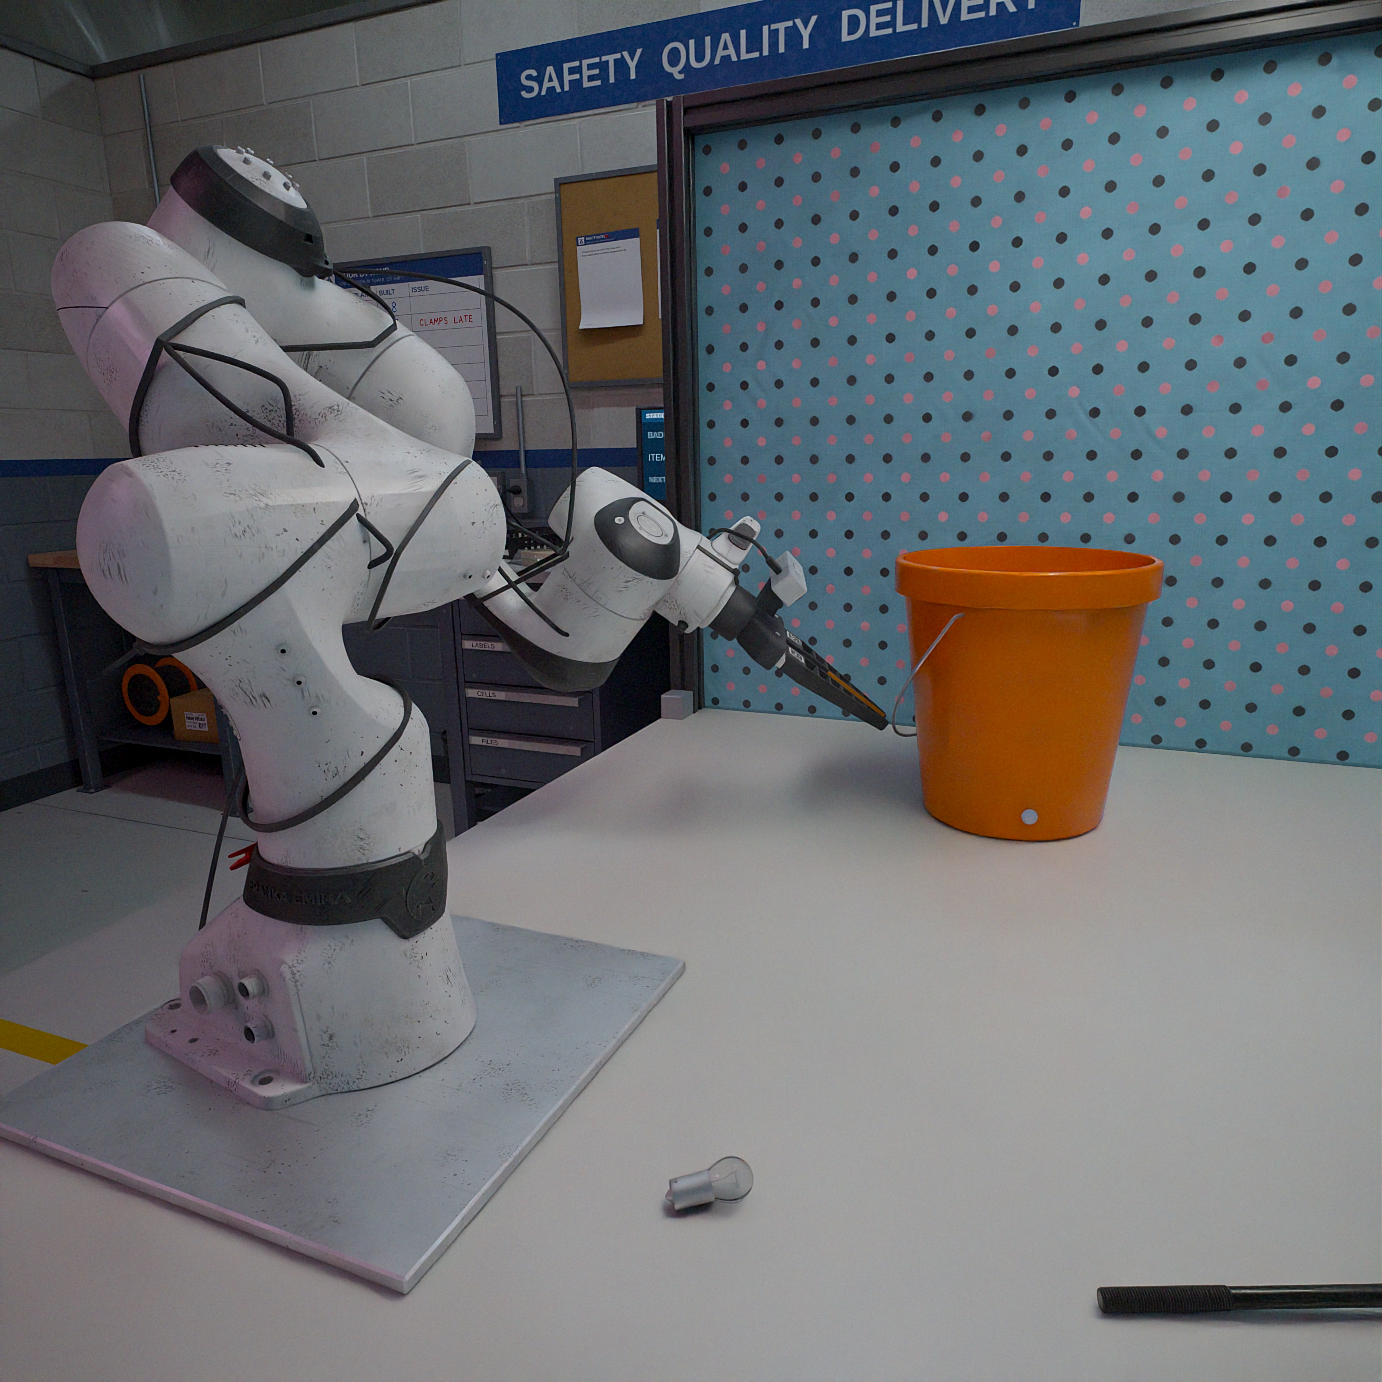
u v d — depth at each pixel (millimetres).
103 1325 461
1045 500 1284
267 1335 454
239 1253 501
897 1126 586
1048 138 1193
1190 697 1267
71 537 3731
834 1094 616
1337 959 763
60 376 3649
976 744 982
